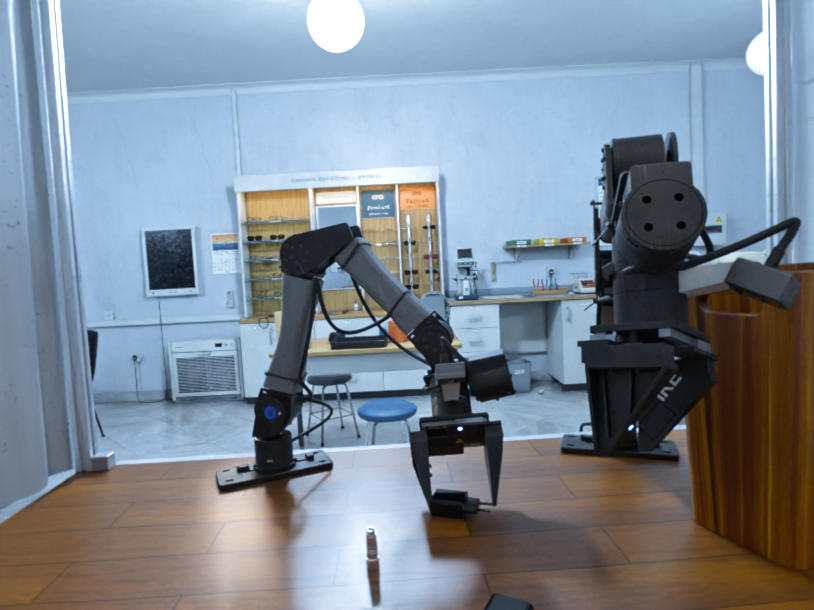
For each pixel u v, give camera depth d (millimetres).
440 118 5089
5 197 832
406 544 647
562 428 3753
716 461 621
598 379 446
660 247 391
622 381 433
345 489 817
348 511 743
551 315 4994
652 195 401
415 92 5072
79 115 5081
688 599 515
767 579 539
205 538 686
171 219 5150
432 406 808
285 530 697
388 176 4831
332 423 4165
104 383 5259
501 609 480
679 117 5091
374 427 2781
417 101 5077
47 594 577
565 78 5065
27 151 905
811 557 553
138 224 5153
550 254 5179
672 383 495
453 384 770
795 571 549
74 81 4706
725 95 5077
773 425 552
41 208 925
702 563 573
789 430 538
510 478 826
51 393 935
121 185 5127
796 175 980
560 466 863
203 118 5085
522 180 5130
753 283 406
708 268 438
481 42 4346
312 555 633
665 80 5067
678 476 799
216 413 4635
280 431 884
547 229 5163
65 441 951
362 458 946
